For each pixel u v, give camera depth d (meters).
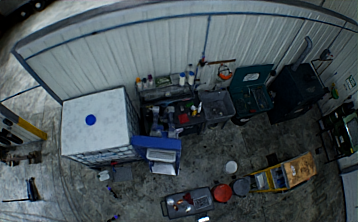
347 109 2.950
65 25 1.527
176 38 2.202
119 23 1.780
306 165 2.074
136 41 2.096
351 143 2.688
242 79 3.300
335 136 3.312
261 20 2.096
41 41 1.568
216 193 3.109
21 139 3.335
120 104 2.647
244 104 3.595
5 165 3.505
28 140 3.785
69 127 2.484
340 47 2.854
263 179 2.773
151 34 2.051
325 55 2.898
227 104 3.610
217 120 3.445
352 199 2.753
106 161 2.966
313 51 2.925
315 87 2.932
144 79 2.557
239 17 2.015
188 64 2.749
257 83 3.539
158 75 2.842
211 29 2.160
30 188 3.277
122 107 2.626
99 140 2.412
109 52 2.137
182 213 2.681
